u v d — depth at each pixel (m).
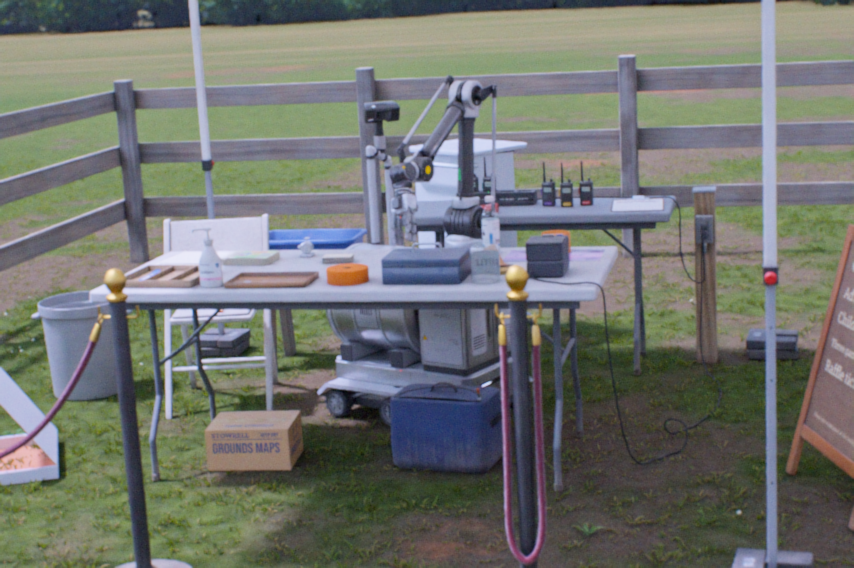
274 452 5.574
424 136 9.412
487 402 5.400
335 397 6.191
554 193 6.660
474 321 5.821
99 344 6.639
